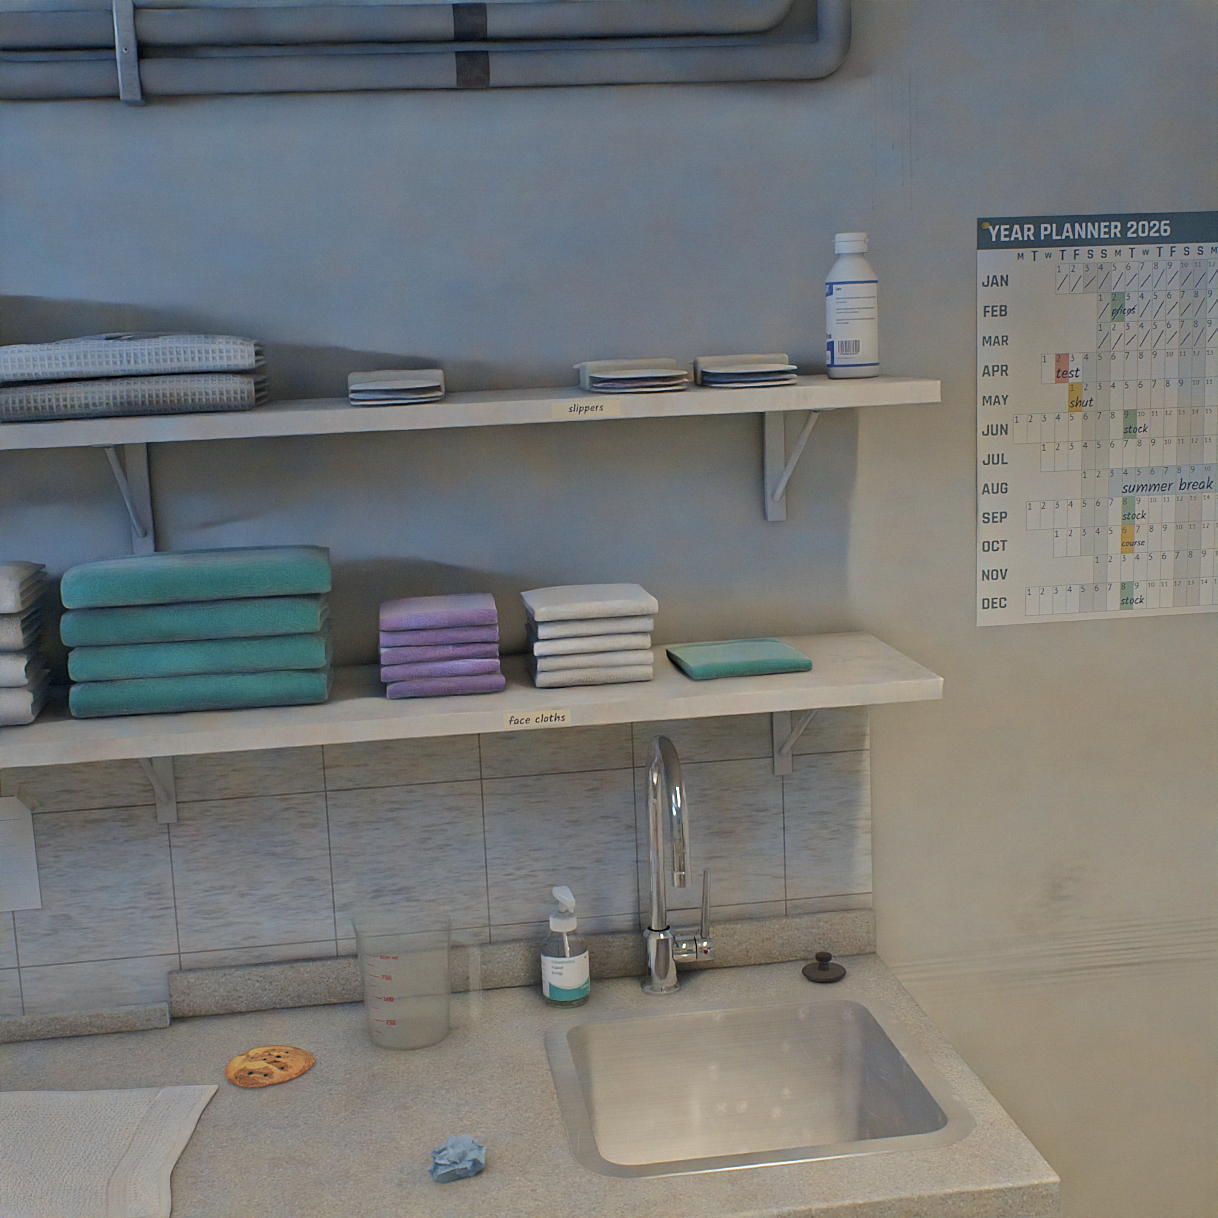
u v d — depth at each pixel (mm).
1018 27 2173
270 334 2107
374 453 2148
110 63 1990
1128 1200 2466
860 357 2023
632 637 1996
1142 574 2313
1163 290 2253
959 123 2182
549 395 1937
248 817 2189
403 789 2211
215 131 2060
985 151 2192
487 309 2138
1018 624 2302
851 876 2315
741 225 2165
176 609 1921
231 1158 1821
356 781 2201
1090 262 2234
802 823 2293
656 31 2072
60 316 2070
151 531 2111
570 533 2198
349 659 2185
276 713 1930
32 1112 1940
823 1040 2172
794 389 1888
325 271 2104
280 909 2214
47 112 2031
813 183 2169
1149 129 2217
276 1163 1806
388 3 2064
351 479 2149
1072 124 2202
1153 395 2274
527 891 2256
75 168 2045
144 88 2000
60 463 2097
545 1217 1674
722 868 2288
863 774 2294
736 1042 2157
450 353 2141
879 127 2169
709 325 2180
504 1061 2030
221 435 1811
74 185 2048
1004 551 2281
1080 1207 2457
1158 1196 2472
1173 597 2325
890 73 2160
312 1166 1796
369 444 2145
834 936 2304
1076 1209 2457
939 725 2309
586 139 2121
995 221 2208
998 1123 1826
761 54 2086
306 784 2192
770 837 2290
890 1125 2051
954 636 2292
